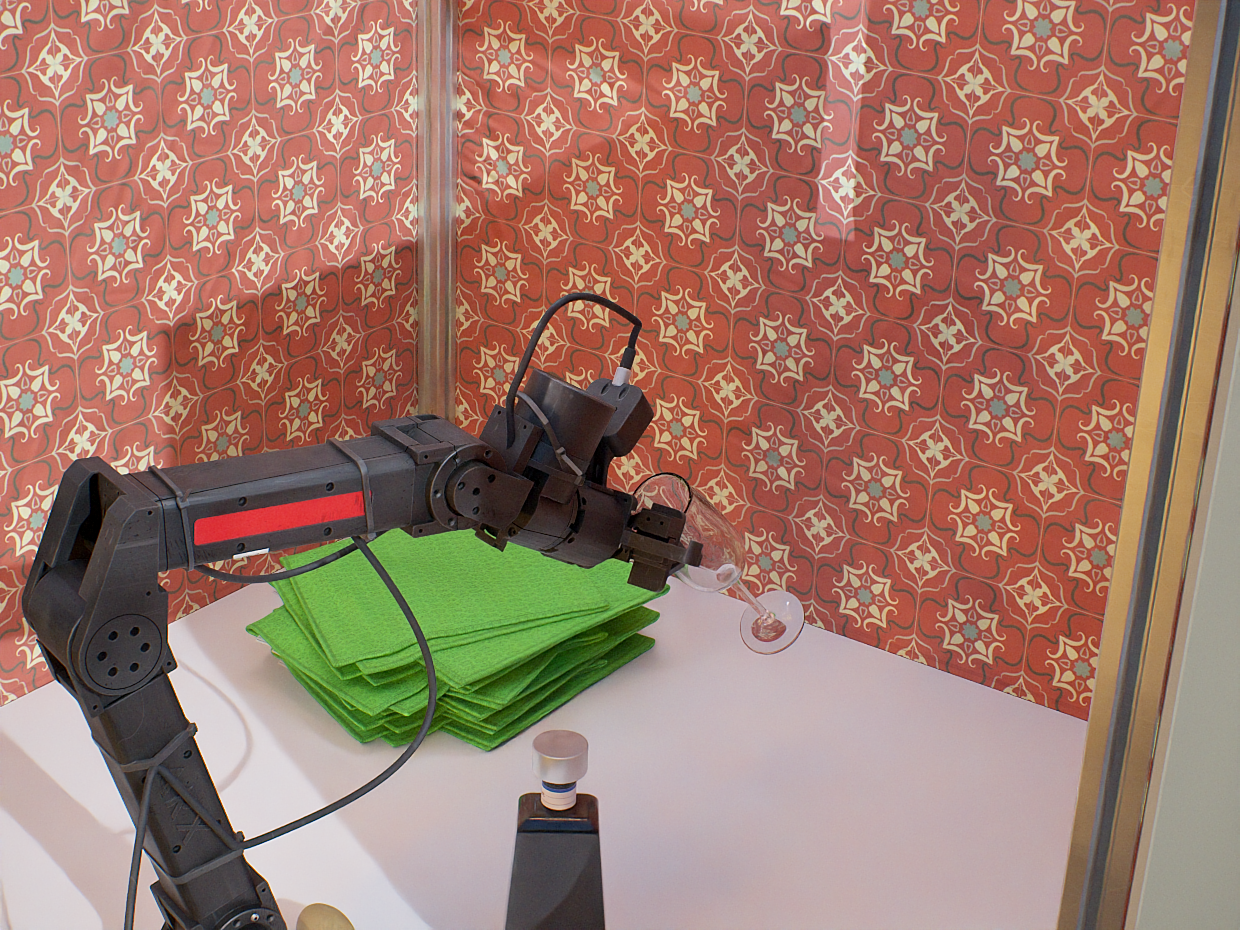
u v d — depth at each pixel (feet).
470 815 5.439
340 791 5.521
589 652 6.039
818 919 5.068
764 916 5.072
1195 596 2.556
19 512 5.722
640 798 5.547
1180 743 2.686
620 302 6.564
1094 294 5.573
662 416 6.611
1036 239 5.625
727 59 6.034
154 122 5.752
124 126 5.663
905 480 6.133
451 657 5.708
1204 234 2.420
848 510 6.292
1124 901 2.762
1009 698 6.126
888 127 5.788
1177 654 2.595
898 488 6.157
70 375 5.745
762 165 6.079
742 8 5.948
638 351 6.584
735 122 6.088
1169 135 5.302
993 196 5.661
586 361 6.727
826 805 5.549
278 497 3.988
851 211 5.948
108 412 5.906
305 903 5.048
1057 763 5.791
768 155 6.056
